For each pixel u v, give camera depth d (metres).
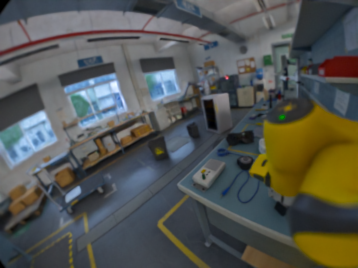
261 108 1.165
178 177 1.684
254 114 1.002
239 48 3.585
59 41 1.075
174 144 2.753
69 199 1.336
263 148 0.503
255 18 2.669
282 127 0.117
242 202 0.345
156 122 3.967
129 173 2.069
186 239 0.863
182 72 5.063
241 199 0.358
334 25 0.270
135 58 3.483
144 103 4.019
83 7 0.712
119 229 1.040
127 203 1.393
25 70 1.402
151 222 1.088
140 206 1.317
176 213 1.143
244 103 4.060
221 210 0.355
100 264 0.677
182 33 2.879
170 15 1.471
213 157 0.630
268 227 0.244
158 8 1.205
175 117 4.721
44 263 0.541
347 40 0.212
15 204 1.088
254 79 3.793
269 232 0.236
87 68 2.511
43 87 1.825
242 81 4.150
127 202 1.411
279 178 0.167
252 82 3.899
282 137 0.122
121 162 2.567
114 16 1.700
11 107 1.306
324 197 0.061
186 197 1.316
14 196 1.211
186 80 5.304
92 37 1.420
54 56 1.839
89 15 1.280
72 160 2.573
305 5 0.215
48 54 1.652
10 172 1.334
